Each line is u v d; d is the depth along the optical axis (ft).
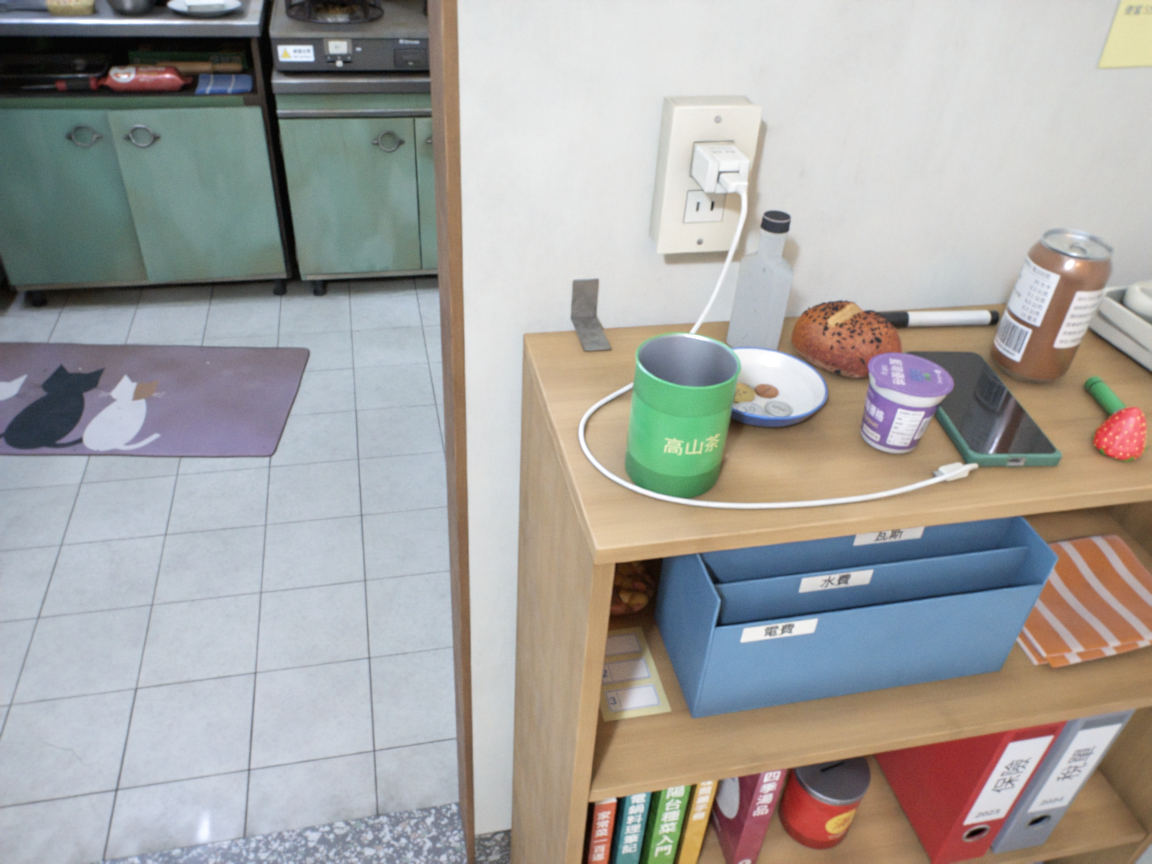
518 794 3.893
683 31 2.342
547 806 3.068
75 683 5.389
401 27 7.957
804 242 2.802
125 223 8.318
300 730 5.220
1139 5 2.562
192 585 6.054
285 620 5.860
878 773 3.844
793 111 2.537
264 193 8.419
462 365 2.799
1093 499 2.253
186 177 8.146
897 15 2.437
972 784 3.229
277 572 6.191
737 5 2.332
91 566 6.140
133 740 5.110
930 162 2.728
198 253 8.581
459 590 3.389
